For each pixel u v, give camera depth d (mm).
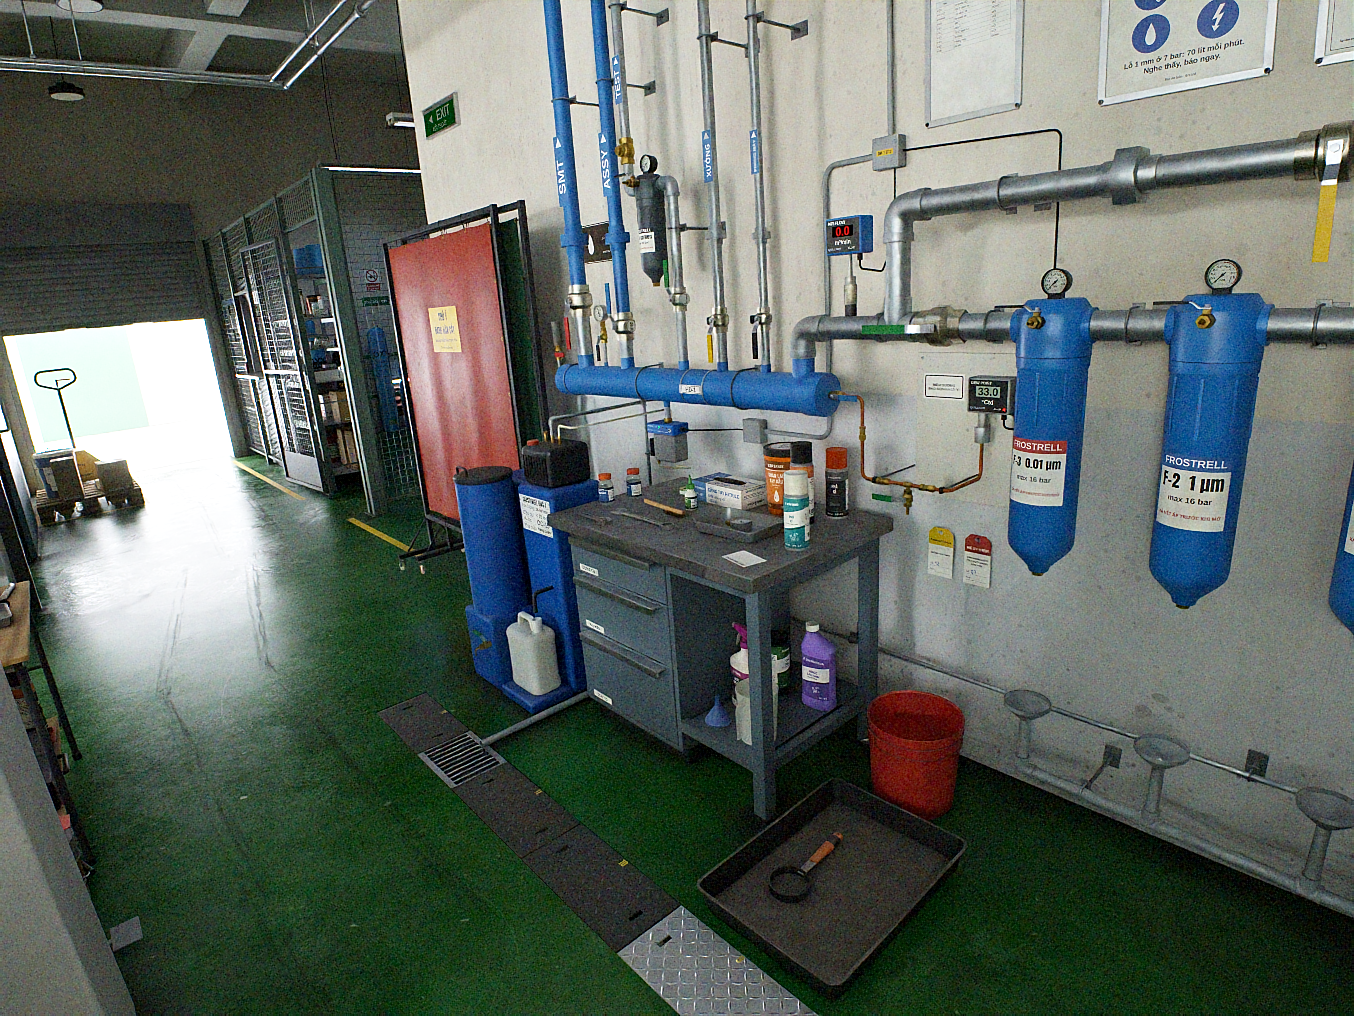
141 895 1859
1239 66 1339
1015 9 1608
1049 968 1488
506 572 2715
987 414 1862
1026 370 1543
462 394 3522
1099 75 1516
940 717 2065
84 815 2194
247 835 2073
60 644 3490
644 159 2343
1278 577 1496
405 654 3150
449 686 2853
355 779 2307
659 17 2390
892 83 1862
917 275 1956
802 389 2019
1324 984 1377
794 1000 1474
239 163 7930
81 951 1157
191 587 4168
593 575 2373
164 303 7641
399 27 5919
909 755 1890
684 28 2346
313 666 3096
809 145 2107
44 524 5925
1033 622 1938
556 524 2358
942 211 1642
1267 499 1480
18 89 6595
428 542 4680
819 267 2183
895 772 1930
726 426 2639
